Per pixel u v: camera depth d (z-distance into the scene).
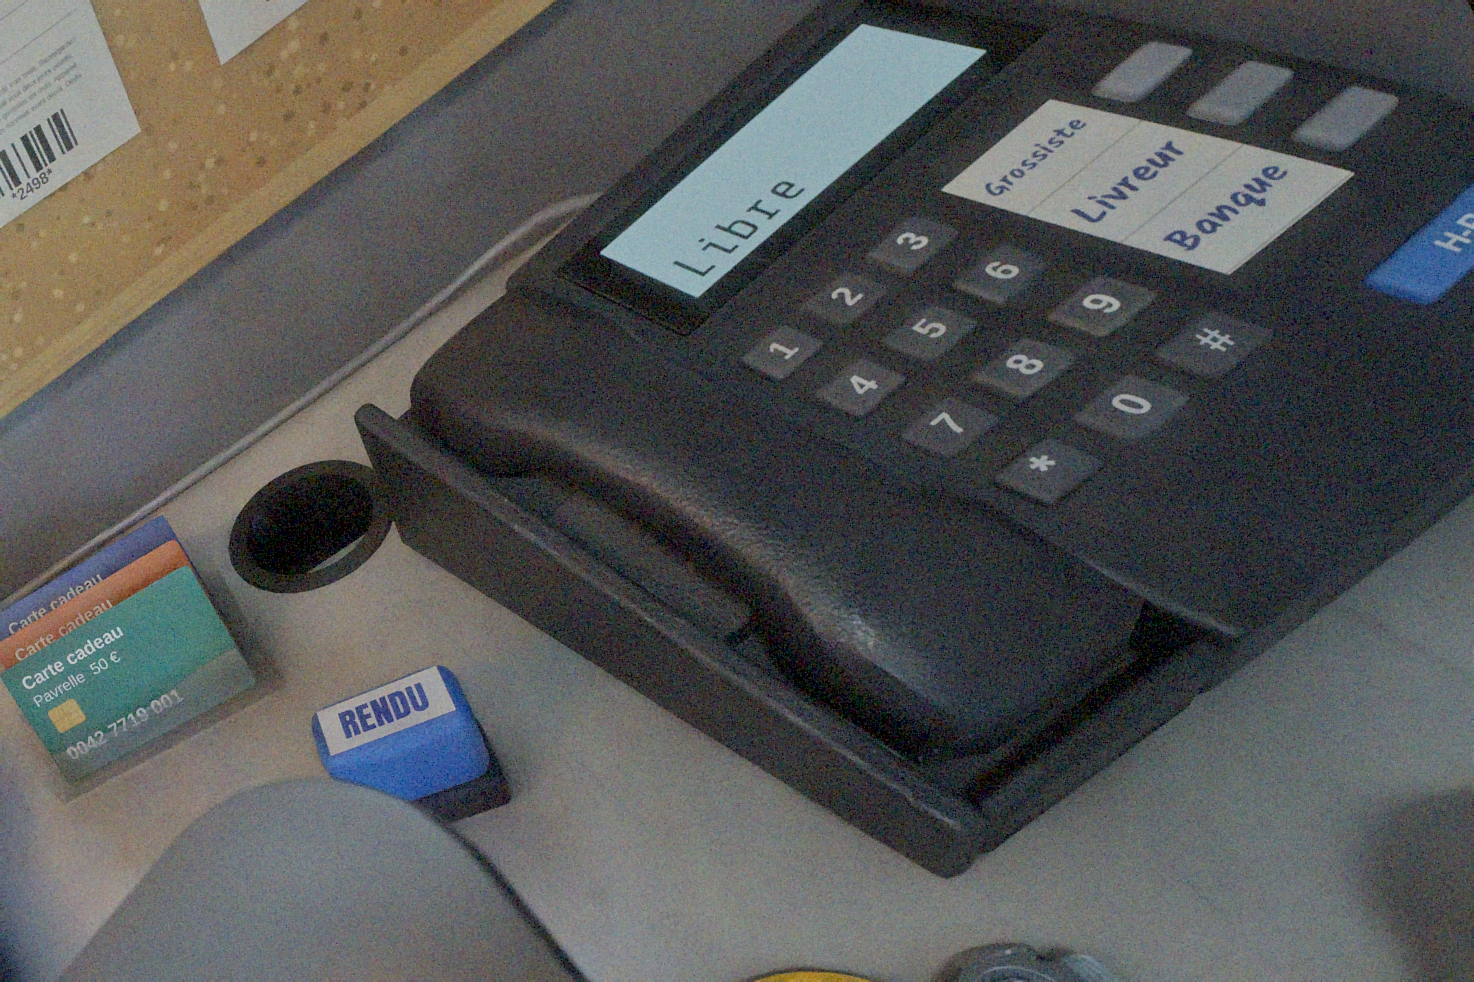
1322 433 0.206
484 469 0.288
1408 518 0.198
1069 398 0.227
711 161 0.289
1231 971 0.195
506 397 0.268
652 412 0.244
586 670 0.297
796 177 0.275
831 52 0.286
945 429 0.233
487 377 0.274
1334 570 0.198
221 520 0.421
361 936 0.061
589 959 0.255
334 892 0.063
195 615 0.350
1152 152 0.241
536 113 0.399
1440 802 0.193
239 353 0.436
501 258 0.442
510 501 0.275
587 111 0.405
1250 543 0.204
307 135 0.364
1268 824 0.204
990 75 0.264
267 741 0.347
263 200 0.377
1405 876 0.191
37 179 0.346
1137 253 0.234
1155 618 0.209
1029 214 0.247
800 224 0.270
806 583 0.218
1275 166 0.229
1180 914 0.203
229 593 0.395
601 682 0.293
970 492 0.228
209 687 0.358
